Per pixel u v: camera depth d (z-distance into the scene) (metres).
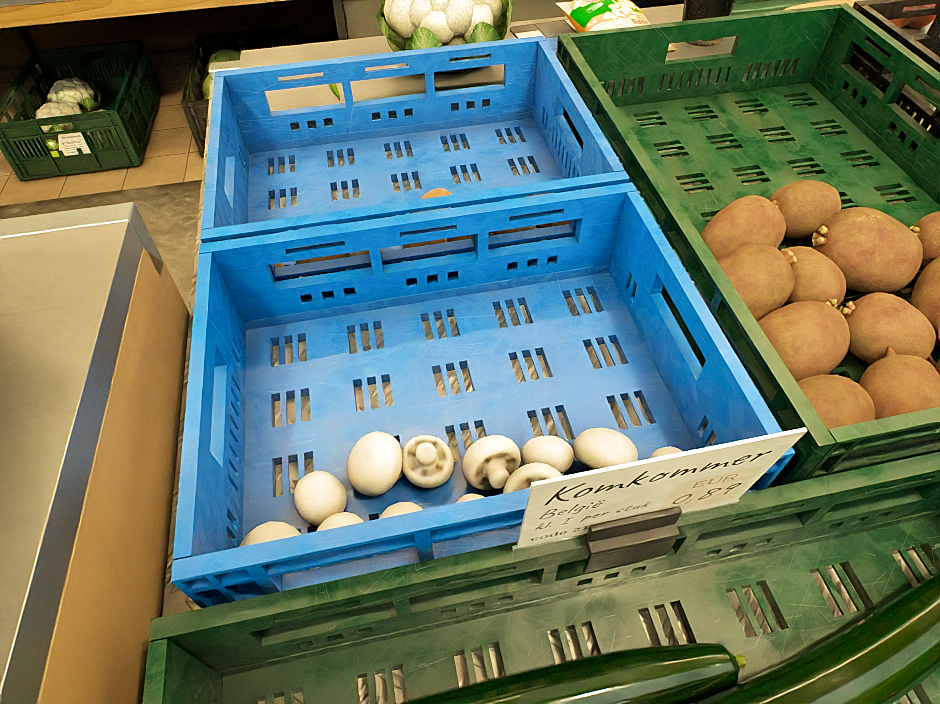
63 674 0.335
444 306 0.639
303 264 0.612
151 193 2.091
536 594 0.461
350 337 0.630
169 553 0.494
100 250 0.506
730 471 0.358
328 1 2.862
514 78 0.804
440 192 0.675
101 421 0.425
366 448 0.492
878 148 0.803
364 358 0.598
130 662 0.408
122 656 0.399
